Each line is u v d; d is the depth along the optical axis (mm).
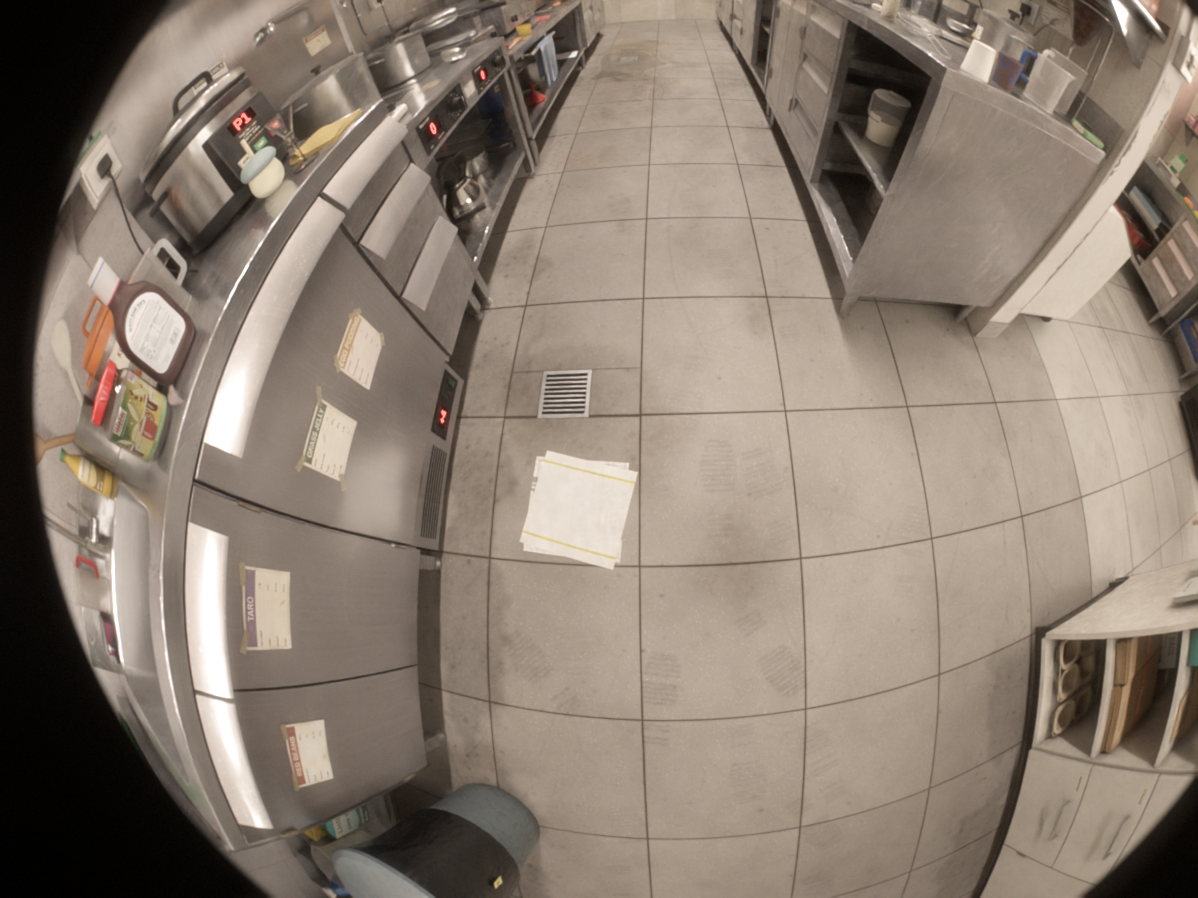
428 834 316
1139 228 1310
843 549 902
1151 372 1110
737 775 657
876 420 1048
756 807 606
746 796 625
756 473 994
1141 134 286
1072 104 448
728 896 442
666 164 1570
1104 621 482
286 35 419
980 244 804
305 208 403
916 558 876
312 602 401
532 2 1347
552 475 996
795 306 1217
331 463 511
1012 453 984
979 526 896
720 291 1244
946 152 585
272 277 359
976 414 1046
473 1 996
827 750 671
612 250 1333
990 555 856
